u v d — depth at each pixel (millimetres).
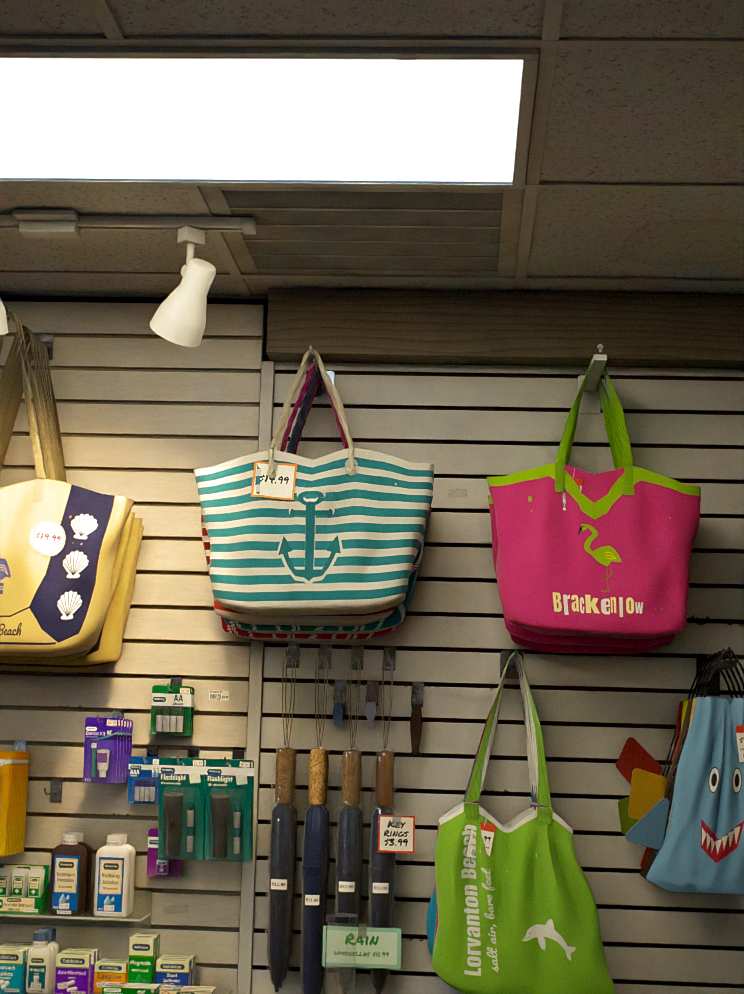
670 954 3425
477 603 3551
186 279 3066
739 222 3069
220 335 3670
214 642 3587
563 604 3265
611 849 3462
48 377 3679
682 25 2213
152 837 3491
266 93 2475
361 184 2863
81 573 3277
